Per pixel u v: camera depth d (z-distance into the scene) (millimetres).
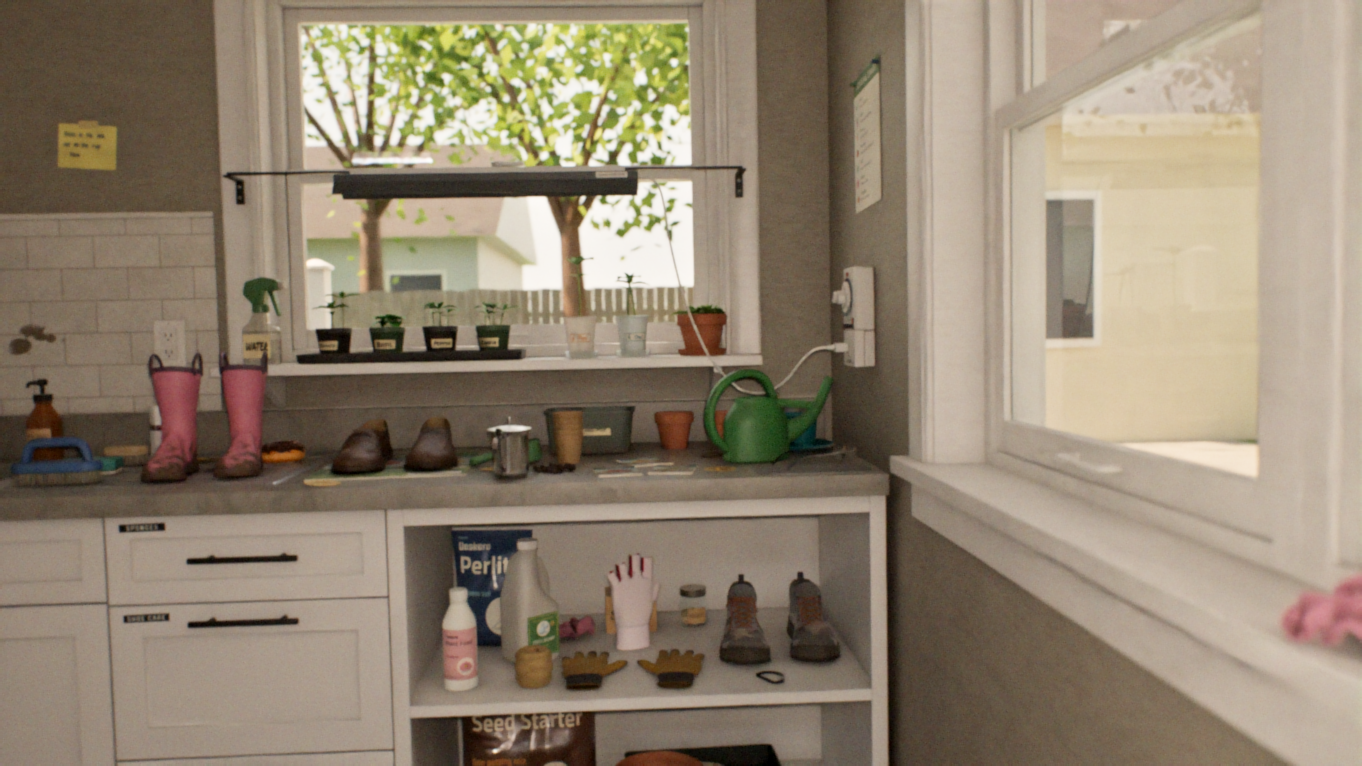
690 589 2375
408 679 1899
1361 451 835
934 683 1714
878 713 1947
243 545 1878
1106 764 1096
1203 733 908
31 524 1849
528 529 2270
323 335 2324
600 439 2273
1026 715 1316
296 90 2538
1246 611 807
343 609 1886
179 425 2086
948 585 1627
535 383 2481
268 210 2463
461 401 2474
